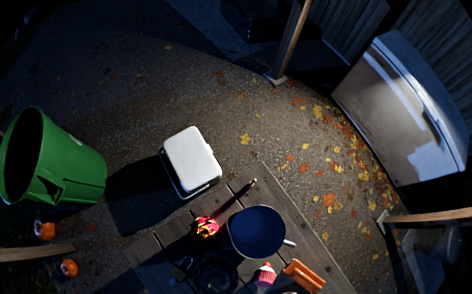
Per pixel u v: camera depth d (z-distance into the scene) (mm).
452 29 569
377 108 1251
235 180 615
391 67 942
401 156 1224
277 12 1620
